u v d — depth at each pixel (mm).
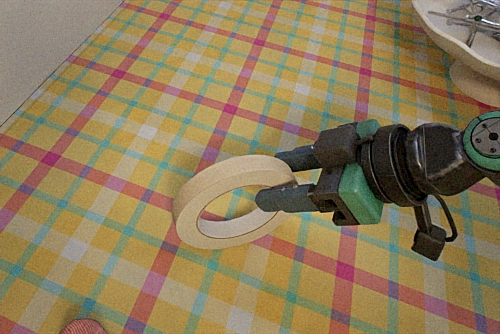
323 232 462
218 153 533
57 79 613
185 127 561
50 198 469
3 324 374
